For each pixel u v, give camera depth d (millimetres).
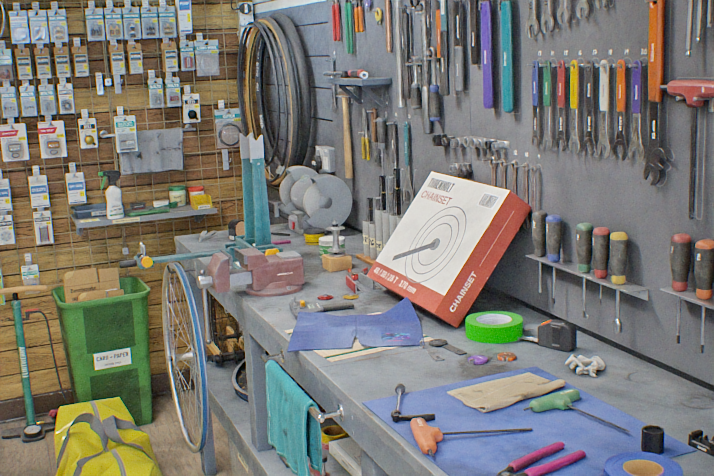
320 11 3337
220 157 4216
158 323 4244
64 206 3997
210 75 4098
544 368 1814
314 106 3524
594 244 1843
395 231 2426
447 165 2497
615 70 1782
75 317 3714
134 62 3873
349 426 1740
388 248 2407
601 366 1779
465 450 1463
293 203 3279
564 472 1373
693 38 1576
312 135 3587
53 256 4017
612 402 1630
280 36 3482
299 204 3204
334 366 1882
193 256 2782
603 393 1673
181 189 4033
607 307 1898
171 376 3297
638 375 1753
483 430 1534
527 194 2129
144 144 3968
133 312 3812
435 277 2137
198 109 4025
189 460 3588
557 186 2015
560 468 1387
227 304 2616
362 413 1657
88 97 3954
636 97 1707
